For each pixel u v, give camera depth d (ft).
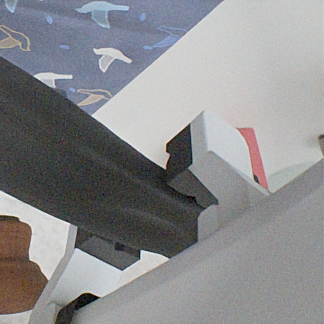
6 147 0.381
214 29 1.356
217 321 0.230
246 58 1.474
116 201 0.405
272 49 1.432
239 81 1.584
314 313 0.179
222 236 0.265
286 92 1.646
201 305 0.247
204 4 1.263
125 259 0.481
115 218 0.433
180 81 1.581
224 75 1.554
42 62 1.478
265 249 0.226
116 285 0.489
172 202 0.405
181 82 1.586
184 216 0.413
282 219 0.226
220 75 1.554
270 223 0.232
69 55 1.452
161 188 0.401
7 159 0.391
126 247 0.477
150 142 1.939
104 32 1.366
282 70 1.529
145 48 1.428
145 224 0.439
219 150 0.381
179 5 1.269
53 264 1.956
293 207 0.222
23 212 2.001
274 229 0.228
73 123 0.378
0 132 0.372
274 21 1.317
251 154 1.796
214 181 0.338
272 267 0.216
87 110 1.716
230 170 0.327
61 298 0.468
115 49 1.431
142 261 2.175
